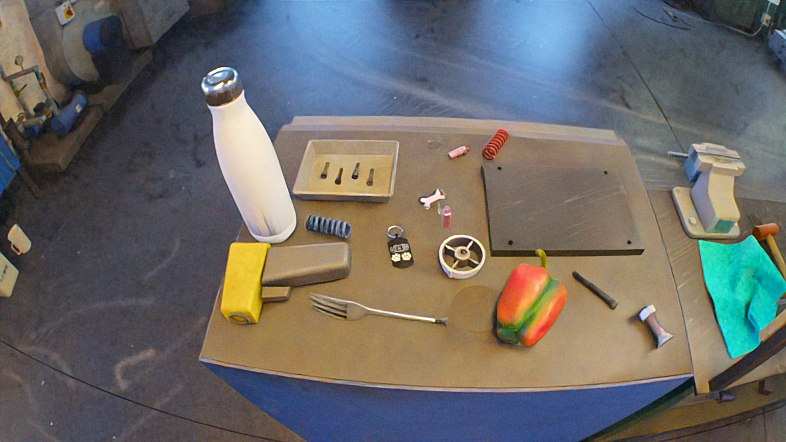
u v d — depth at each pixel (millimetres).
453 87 2406
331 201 618
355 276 536
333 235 567
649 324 446
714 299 576
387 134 706
